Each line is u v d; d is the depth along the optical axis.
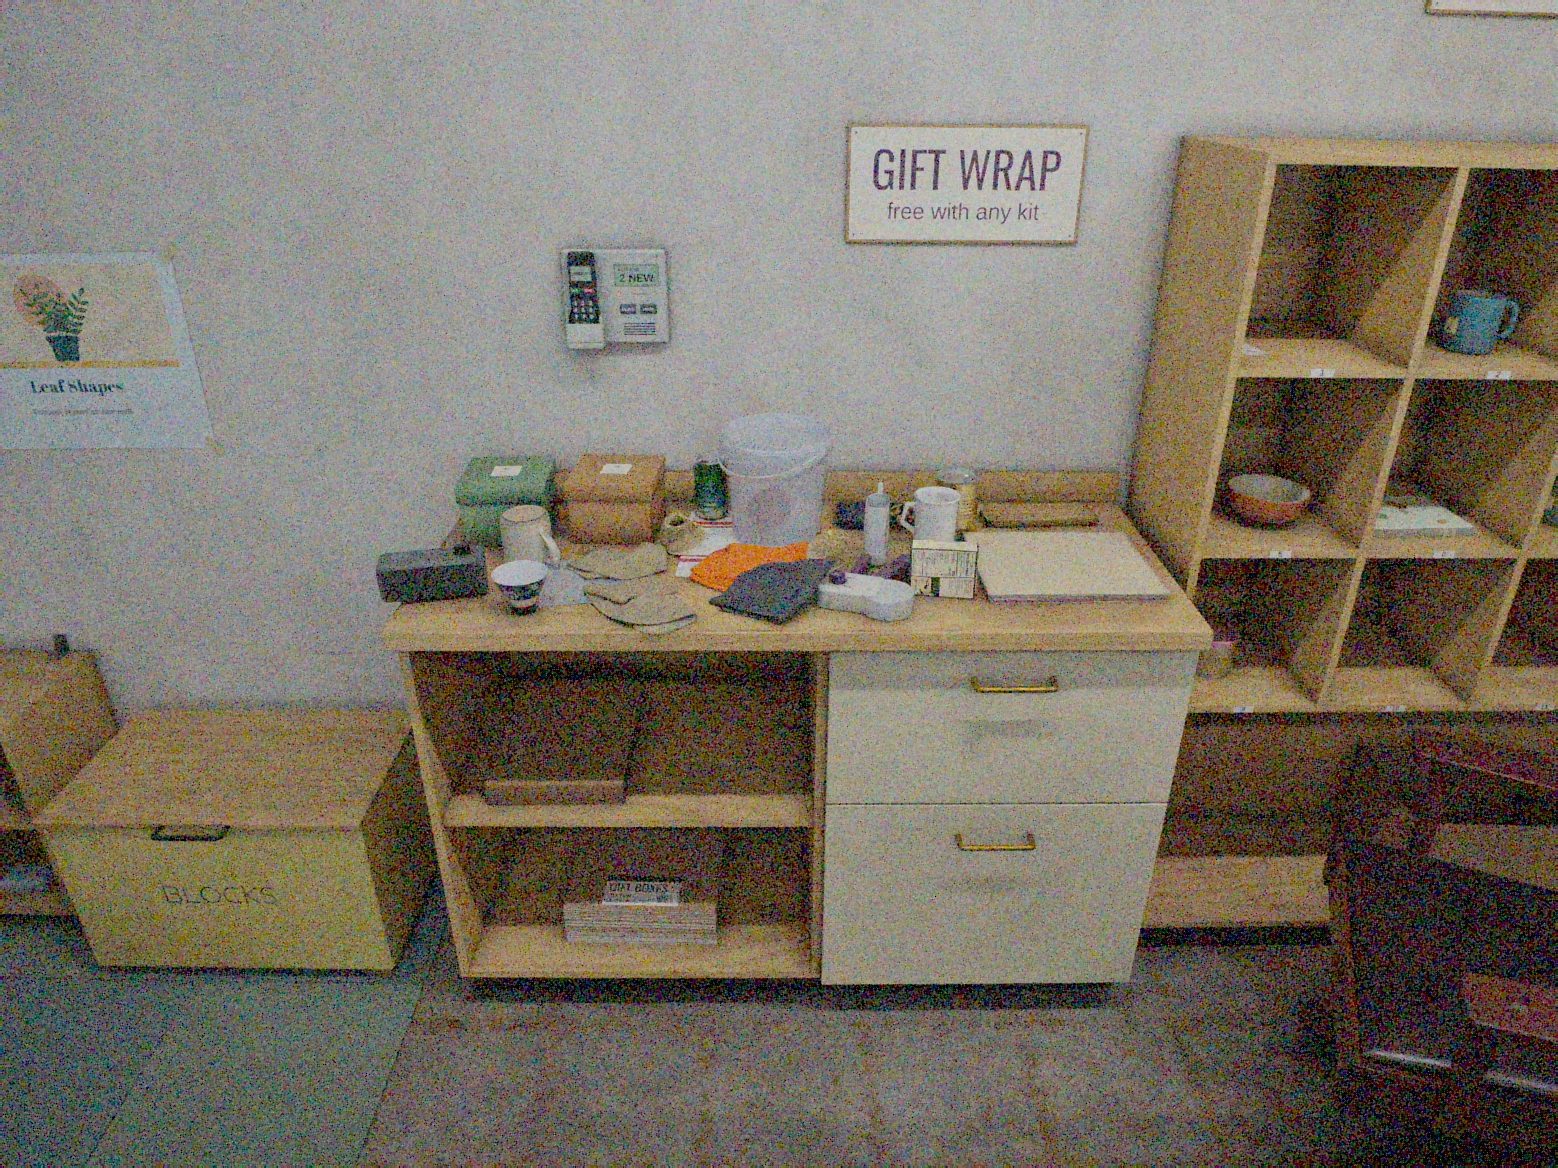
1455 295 1.701
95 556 2.159
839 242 1.884
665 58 1.747
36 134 1.790
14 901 2.221
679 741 2.067
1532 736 2.363
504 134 1.799
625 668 2.276
